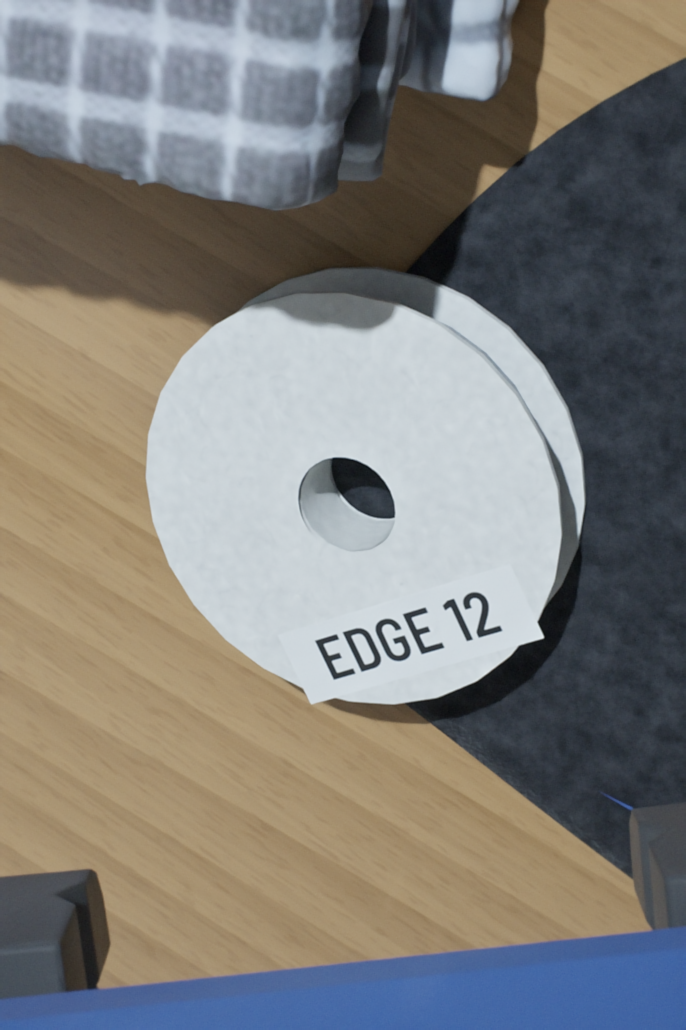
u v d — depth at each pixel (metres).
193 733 0.388
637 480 0.336
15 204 0.358
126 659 0.387
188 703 0.386
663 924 0.121
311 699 0.356
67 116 0.278
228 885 0.399
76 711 0.396
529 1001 0.077
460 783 0.372
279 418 0.337
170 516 0.352
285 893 0.395
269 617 0.353
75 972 0.123
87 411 0.369
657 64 0.311
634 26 0.310
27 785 0.407
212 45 0.269
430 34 0.297
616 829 0.363
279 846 0.392
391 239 0.336
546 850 0.371
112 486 0.373
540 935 0.379
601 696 0.354
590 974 0.079
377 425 0.331
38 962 0.119
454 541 0.334
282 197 0.275
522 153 0.323
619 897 0.370
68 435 0.372
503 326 0.332
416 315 0.322
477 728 0.365
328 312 0.327
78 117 0.277
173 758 0.392
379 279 0.337
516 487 0.327
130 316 0.359
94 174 0.350
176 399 0.343
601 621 0.348
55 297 0.362
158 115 0.274
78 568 0.383
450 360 0.323
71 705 0.396
